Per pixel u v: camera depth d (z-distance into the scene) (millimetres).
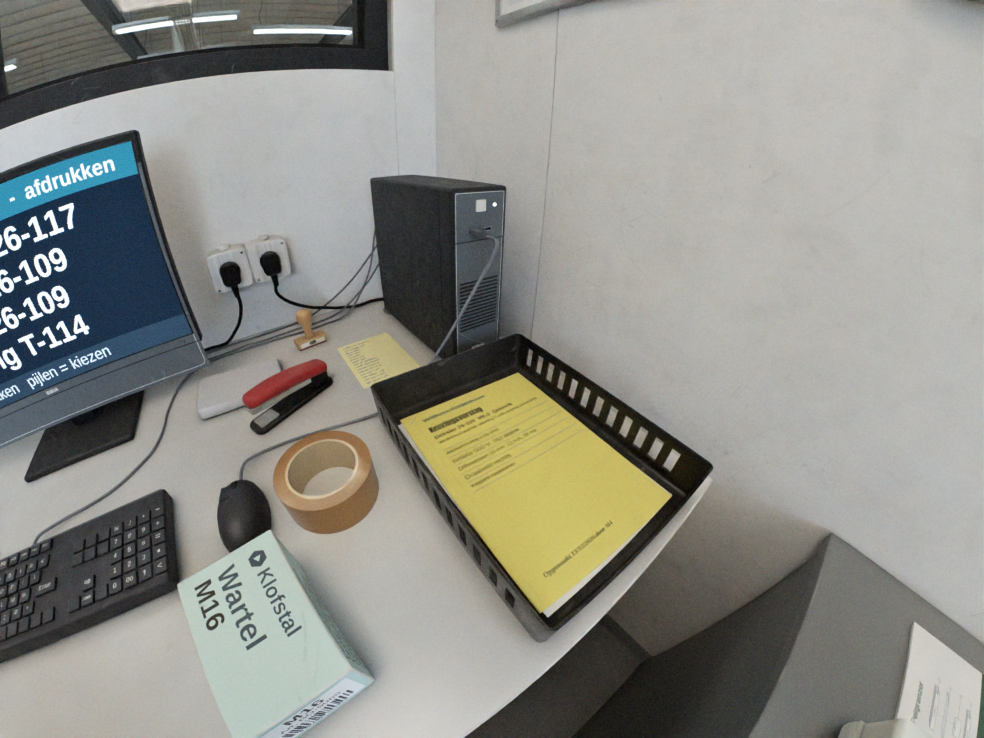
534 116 479
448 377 503
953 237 147
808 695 164
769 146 257
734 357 369
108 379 379
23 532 224
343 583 278
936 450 191
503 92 506
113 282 339
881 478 244
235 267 518
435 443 426
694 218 354
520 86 474
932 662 133
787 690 174
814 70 190
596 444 429
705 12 237
